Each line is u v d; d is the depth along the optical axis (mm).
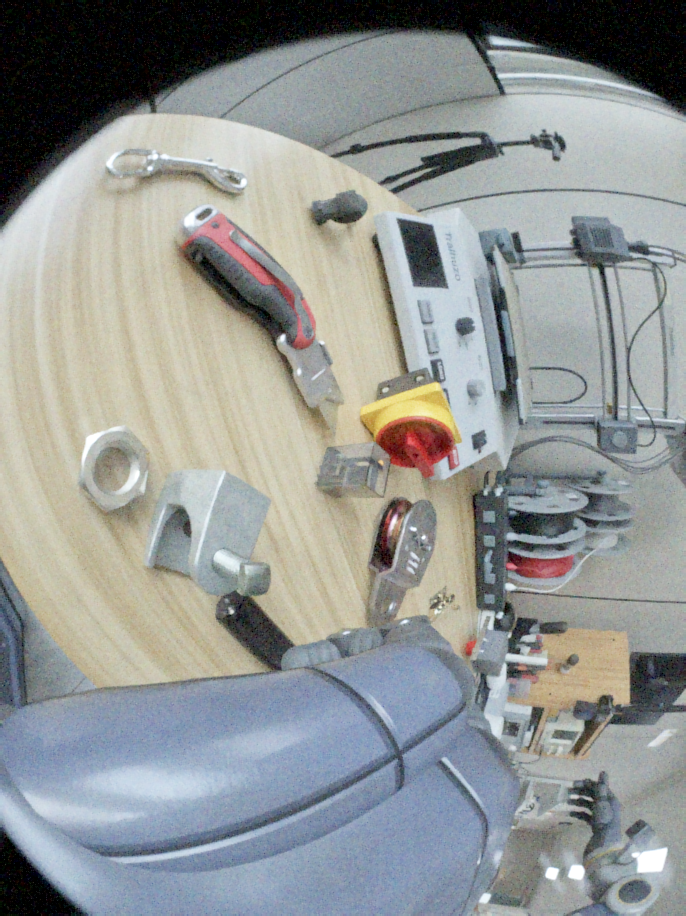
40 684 302
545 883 3511
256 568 86
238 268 98
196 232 72
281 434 167
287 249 139
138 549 97
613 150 297
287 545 177
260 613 136
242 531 105
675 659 780
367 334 232
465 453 344
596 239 270
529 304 628
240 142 63
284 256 139
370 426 240
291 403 170
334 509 215
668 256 243
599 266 343
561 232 469
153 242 66
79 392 64
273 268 112
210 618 130
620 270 464
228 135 51
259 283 111
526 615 1207
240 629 127
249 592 85
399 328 257
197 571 89
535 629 803
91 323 59
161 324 89
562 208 420
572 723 905
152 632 101
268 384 153
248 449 147
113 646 83
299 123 402
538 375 729
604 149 315
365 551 253
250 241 97
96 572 80
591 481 721
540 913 1491
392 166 685
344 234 182
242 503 104
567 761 1900
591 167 420
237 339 128
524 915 1435
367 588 258
